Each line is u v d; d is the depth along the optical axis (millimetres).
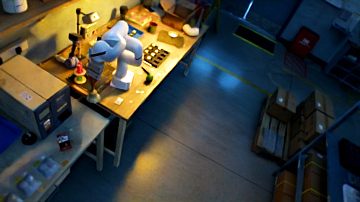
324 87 4168
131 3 2422
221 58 3772
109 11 2125
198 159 2378
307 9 4263
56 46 1703
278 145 2640
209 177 2271
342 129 3445
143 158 2216
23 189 1062
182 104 2838
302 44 4490
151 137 2401
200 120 2744
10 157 1157
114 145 2017
